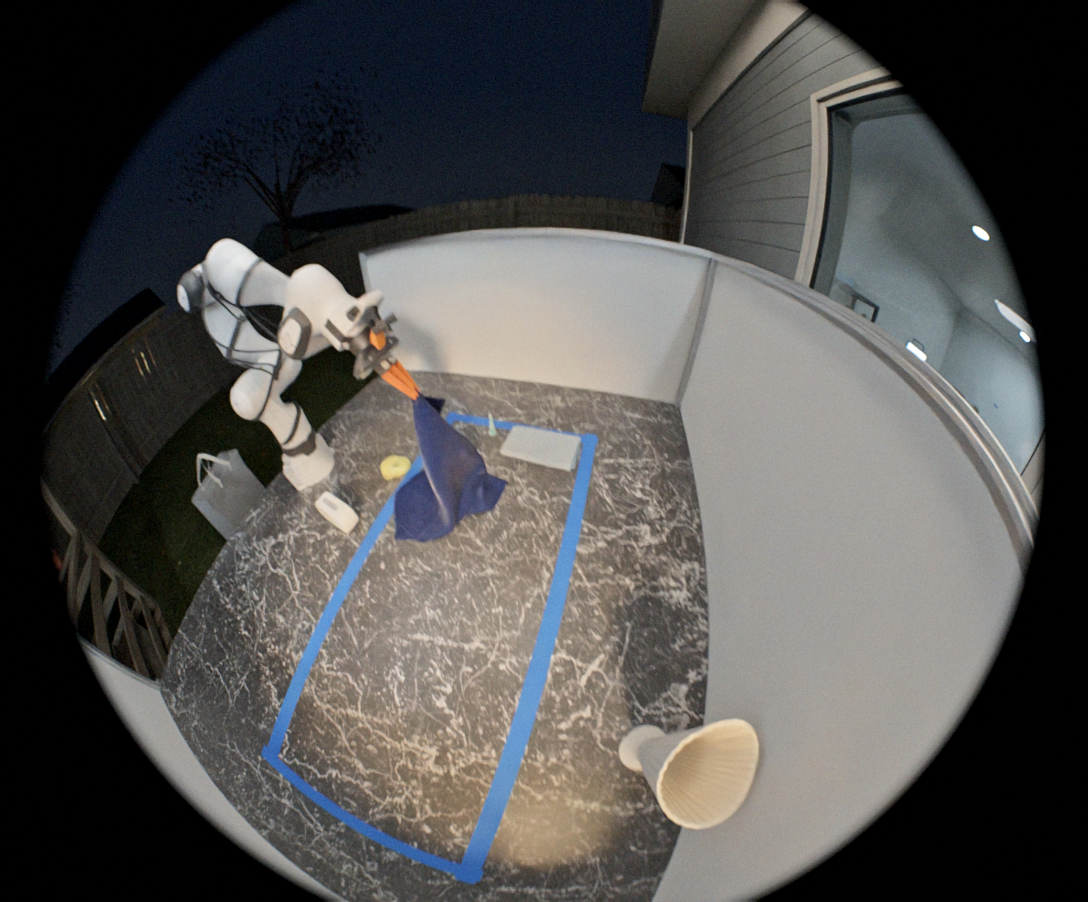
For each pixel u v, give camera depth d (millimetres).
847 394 207
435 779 221
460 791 209
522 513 655
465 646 424
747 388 486
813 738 84
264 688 247
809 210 417
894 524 115
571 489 709
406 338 1097
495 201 2968
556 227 3096
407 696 336
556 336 958
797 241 527
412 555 559
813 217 415
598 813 179
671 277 728
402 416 936
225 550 460
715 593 455
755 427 442
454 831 138
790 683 170
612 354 950
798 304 299
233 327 386
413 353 1140
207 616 297
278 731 187
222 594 363
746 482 448
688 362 870
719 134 814
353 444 824
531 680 382
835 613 158
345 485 695
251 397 434
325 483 694
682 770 178
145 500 1064
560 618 472
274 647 328
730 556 443
